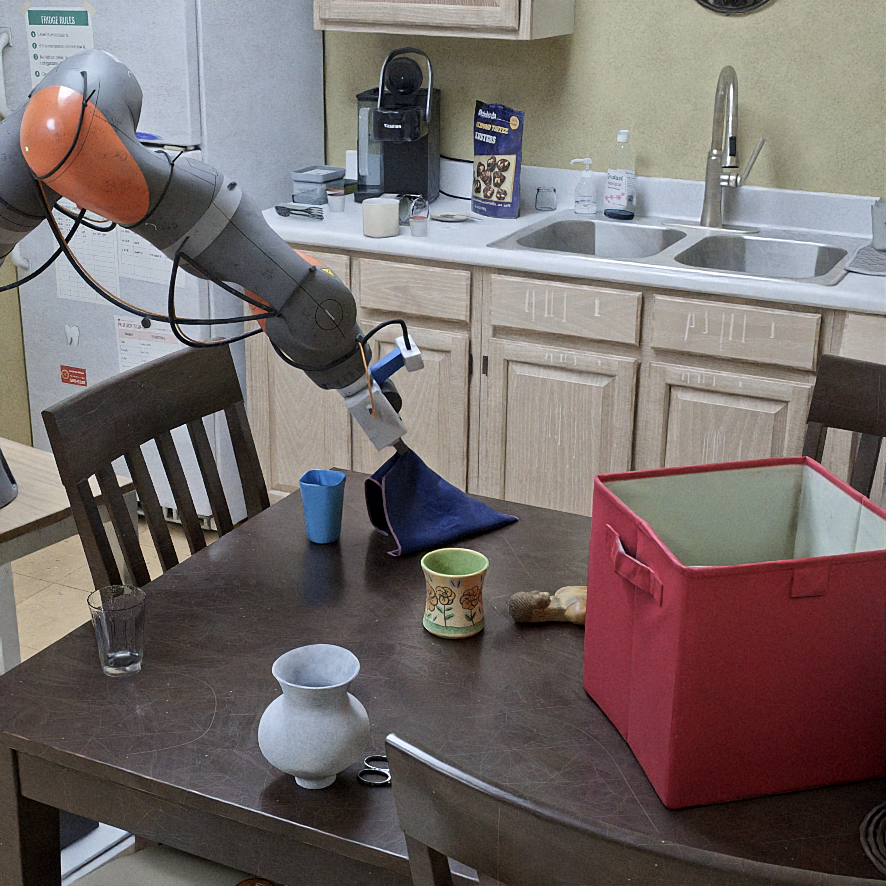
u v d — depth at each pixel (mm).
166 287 3728
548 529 2200
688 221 3698
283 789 1530
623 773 1568
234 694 1717
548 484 3486
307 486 2096
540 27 3547
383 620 1905
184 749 1601
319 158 4129
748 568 1414
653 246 3674
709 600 1417
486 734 1640
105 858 2414
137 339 3824
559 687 1743
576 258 3295
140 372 2160
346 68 4082
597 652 1674
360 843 1442
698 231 3608
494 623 1901
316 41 4011
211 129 3627
